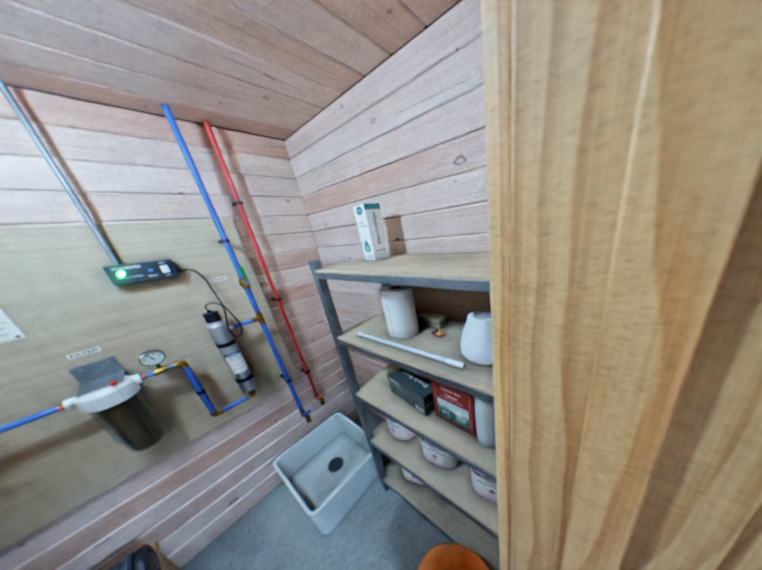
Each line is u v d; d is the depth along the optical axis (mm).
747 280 96
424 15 575
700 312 101
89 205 753
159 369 837
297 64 683
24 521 715
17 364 677
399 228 928
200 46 586
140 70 637
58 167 679
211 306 1007
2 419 669
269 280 1137
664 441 138
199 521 1077
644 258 105
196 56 614
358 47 649
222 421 1086
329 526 1081
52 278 705
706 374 115
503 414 215
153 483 946
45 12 470
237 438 1160
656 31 81
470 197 708
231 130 1019
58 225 714
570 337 148
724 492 129
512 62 115
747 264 95
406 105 721
